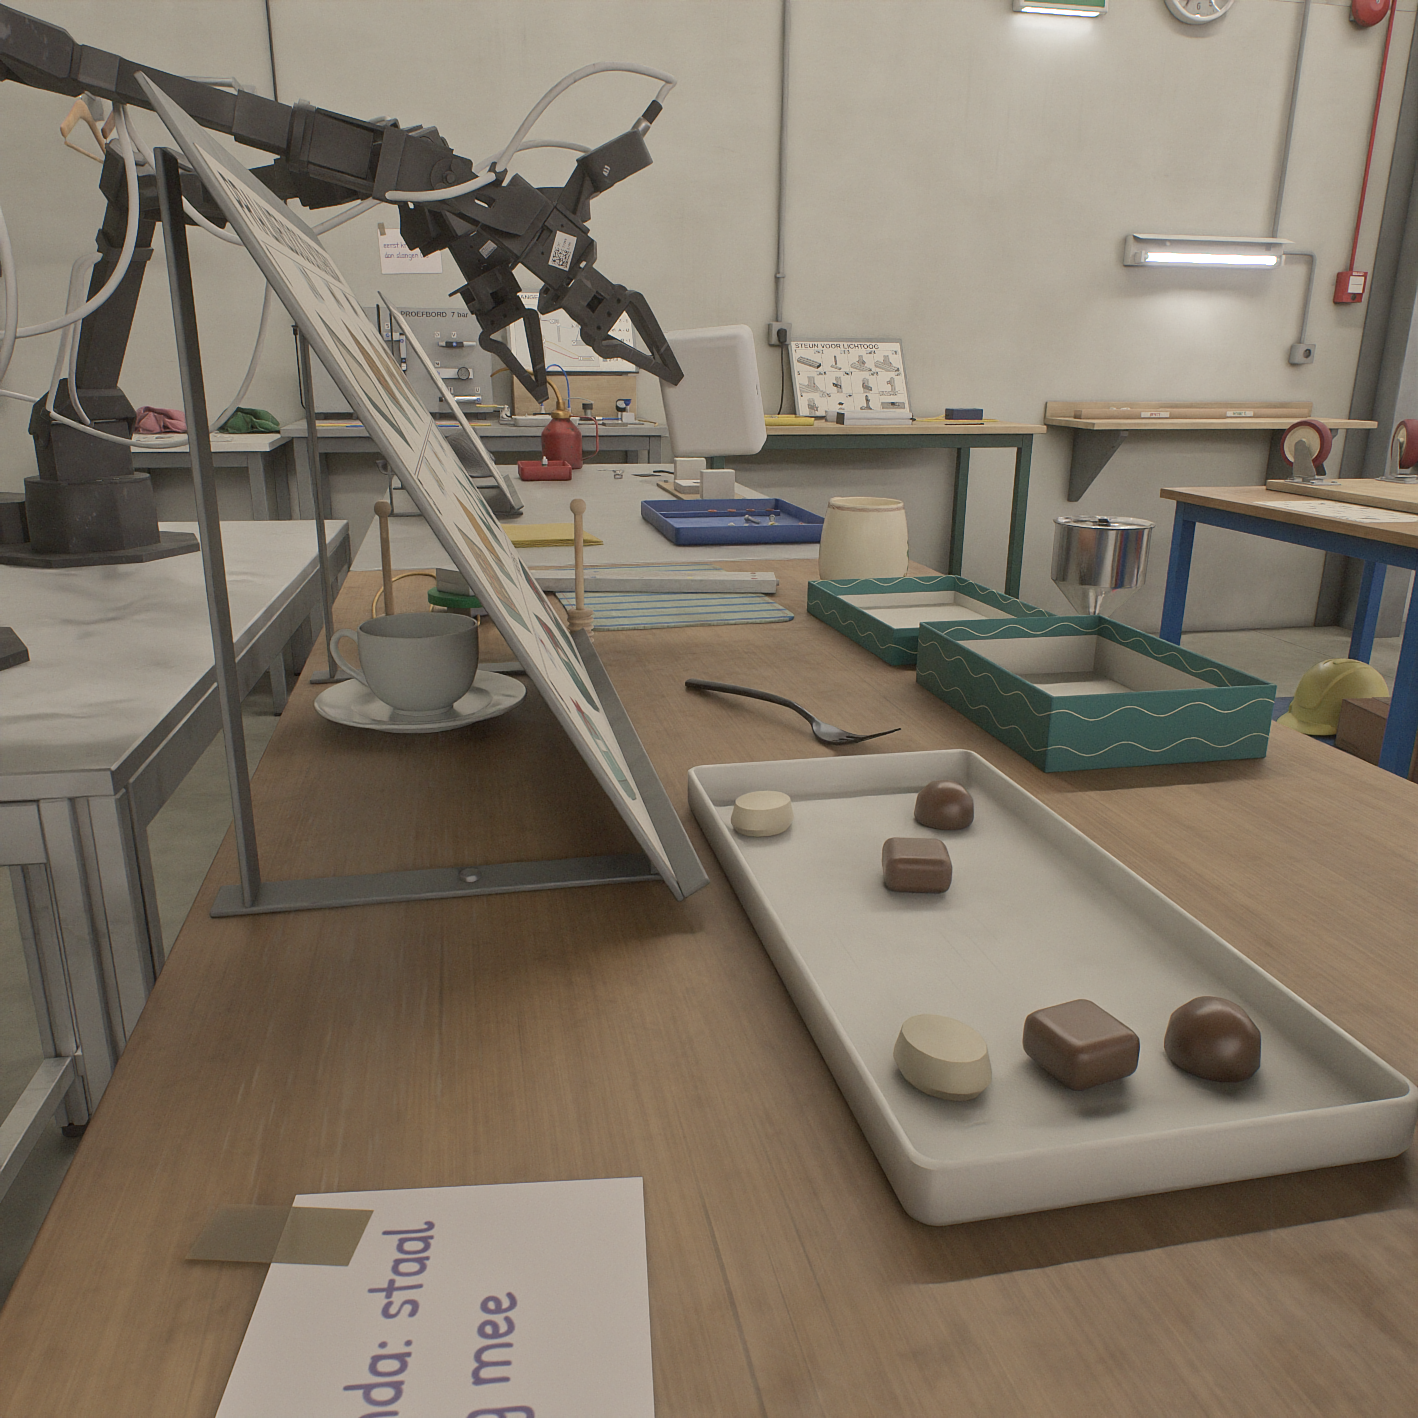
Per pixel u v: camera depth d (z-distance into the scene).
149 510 1.271
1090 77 4.218
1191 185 4.413
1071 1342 0.259
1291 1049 0.363
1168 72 4.271
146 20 3.573
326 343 0.377
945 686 0.739
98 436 1.157
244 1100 0.340
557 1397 0.242
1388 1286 0.275
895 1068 0.353
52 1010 1.650
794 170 4.097
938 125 4.155
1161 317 4.542
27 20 0.693
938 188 4.219
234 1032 0.374
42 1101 1.565
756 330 4.231
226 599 0.435
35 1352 0.254
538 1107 0.338
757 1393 0.245
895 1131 0.298
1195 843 0.528
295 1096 0.342
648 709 0.722
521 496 1.818
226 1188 0.304
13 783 0.608
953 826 0.529
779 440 3.790
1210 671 0.684
